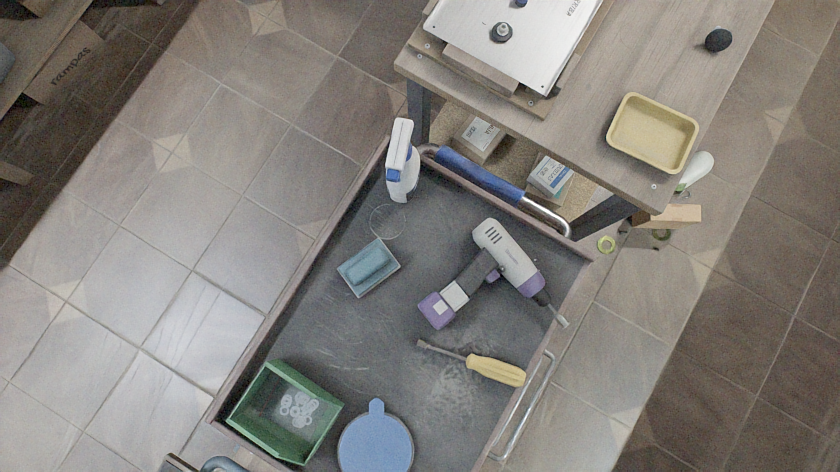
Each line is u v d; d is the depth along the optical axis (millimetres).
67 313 1671
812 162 1763
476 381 866
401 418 856
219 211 1730
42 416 1618
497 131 1475
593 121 922
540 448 1606
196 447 1604
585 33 937
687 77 937
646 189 901
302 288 891
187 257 1703
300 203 1734
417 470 842
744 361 1652
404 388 864
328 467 842
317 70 1815
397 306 886
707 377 1643
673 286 1691
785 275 1698
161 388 1633
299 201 1736
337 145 1769
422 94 1040
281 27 1842
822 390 1638
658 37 950
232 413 790
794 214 1733
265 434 827
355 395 862
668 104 928
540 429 1616
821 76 1816
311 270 896
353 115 1787
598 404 1629
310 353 873
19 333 1660
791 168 1760
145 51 1825
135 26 1841
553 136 917
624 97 907
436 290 891
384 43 1833
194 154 1762
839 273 1700
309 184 1746
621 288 1690
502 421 858
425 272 896
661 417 1623
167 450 1602
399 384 865
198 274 1696
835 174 1756
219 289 1686
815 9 1859
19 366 1643
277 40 1833
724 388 1638
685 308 1680
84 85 1803
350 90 1802
